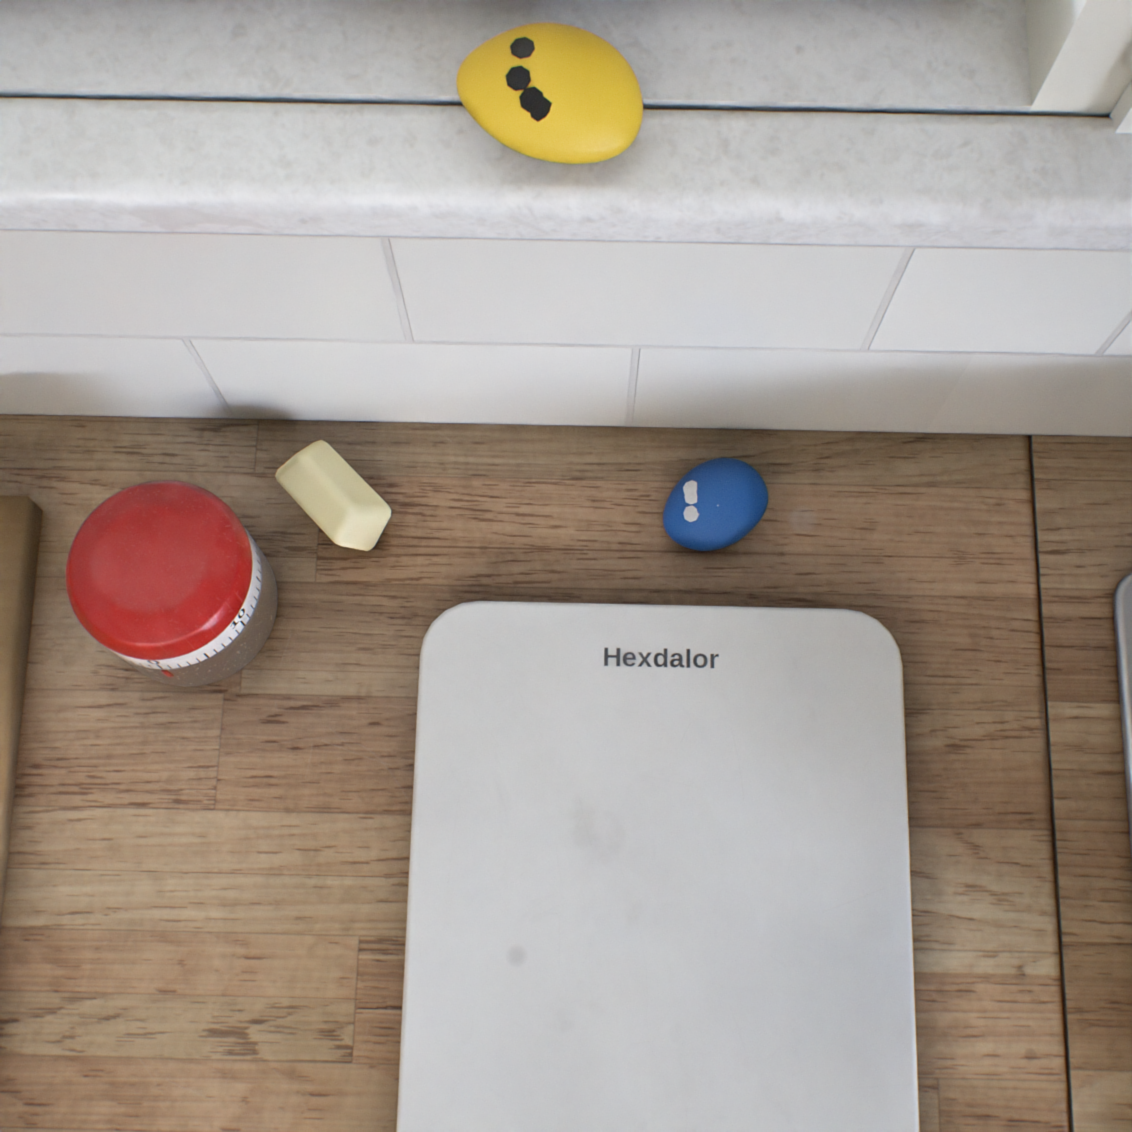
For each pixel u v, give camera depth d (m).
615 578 0.571
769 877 0.524
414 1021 0.512
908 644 0.563
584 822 0.529
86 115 0.384
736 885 0.523
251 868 0.543
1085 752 0.553
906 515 0.577
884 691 0.541
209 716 0.558
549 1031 0.511
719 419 0.577
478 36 0.389
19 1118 0.522
